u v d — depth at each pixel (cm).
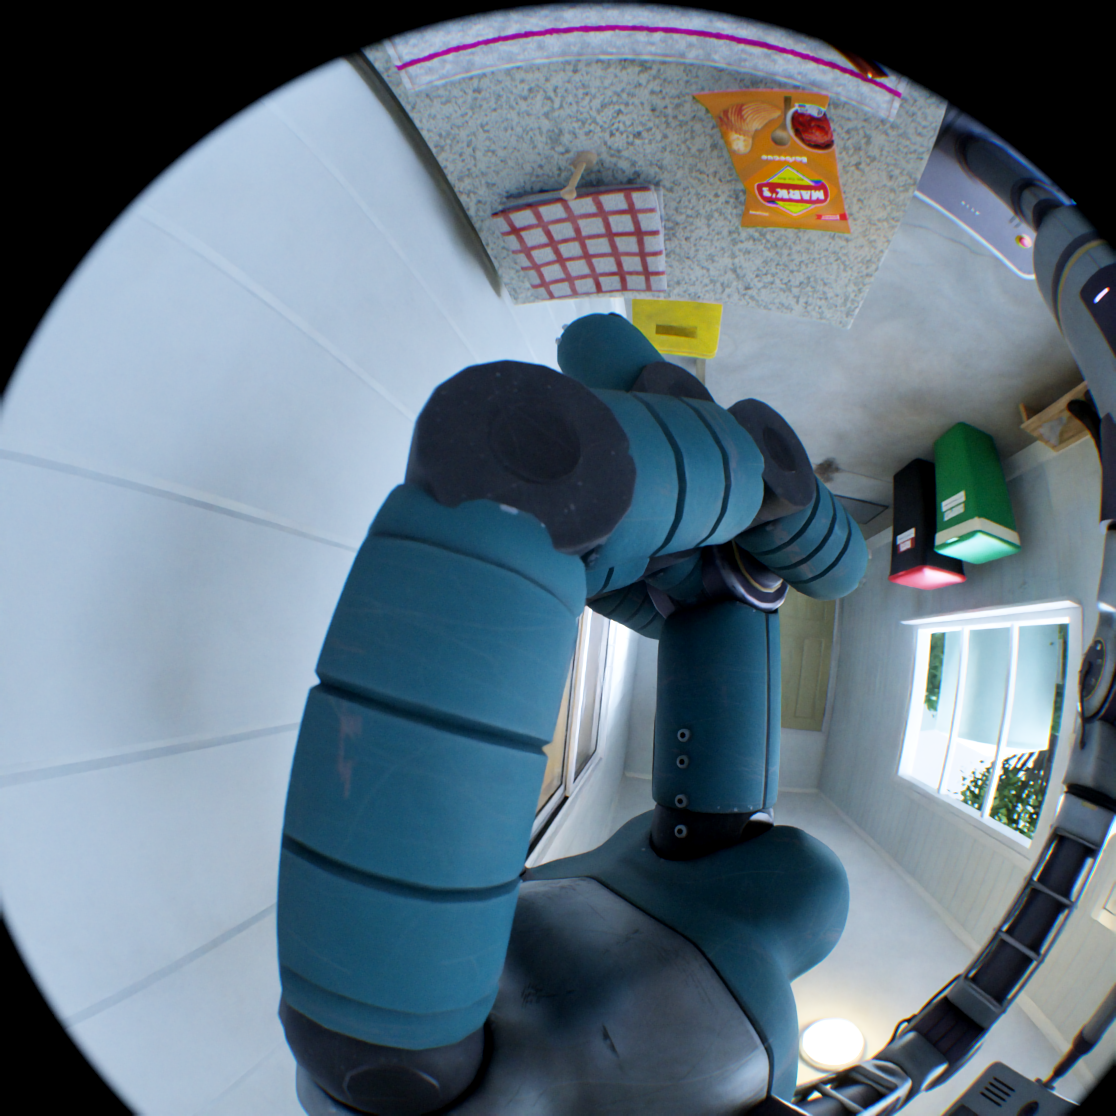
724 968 5.2
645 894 7.7
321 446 22.9
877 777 283.3
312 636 26.1
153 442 9.4
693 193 20.5
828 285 28.9
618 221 23.7
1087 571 83.5
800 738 409.4
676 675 11.1
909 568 188.0
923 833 200.6
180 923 11.1
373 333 23.4
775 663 10.9
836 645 401.0
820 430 184.9
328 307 17.6
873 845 259.5
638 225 23.9
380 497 31.5
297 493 21.9
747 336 126.6
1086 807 18.2
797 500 7.1
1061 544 100.1
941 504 153.0
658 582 11.5
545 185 20.6
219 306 9.1
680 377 11.0
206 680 16.5
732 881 8.3
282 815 22.9
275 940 19.3
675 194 21.1
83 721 7.3
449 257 27.7
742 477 6.3
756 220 21.3
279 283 12.2
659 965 5.2
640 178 19.4
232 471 15.8
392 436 30.8
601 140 14.3
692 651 10.9
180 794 13.9
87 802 6.8
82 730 7.2
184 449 11.7
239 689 19.3
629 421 5.1
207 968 11.8
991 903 114.5
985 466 122.7
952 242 37.6
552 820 124.6
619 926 6.5
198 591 15.3
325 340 19.1
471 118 9.7
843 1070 17.4
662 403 5.7
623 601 14.2
